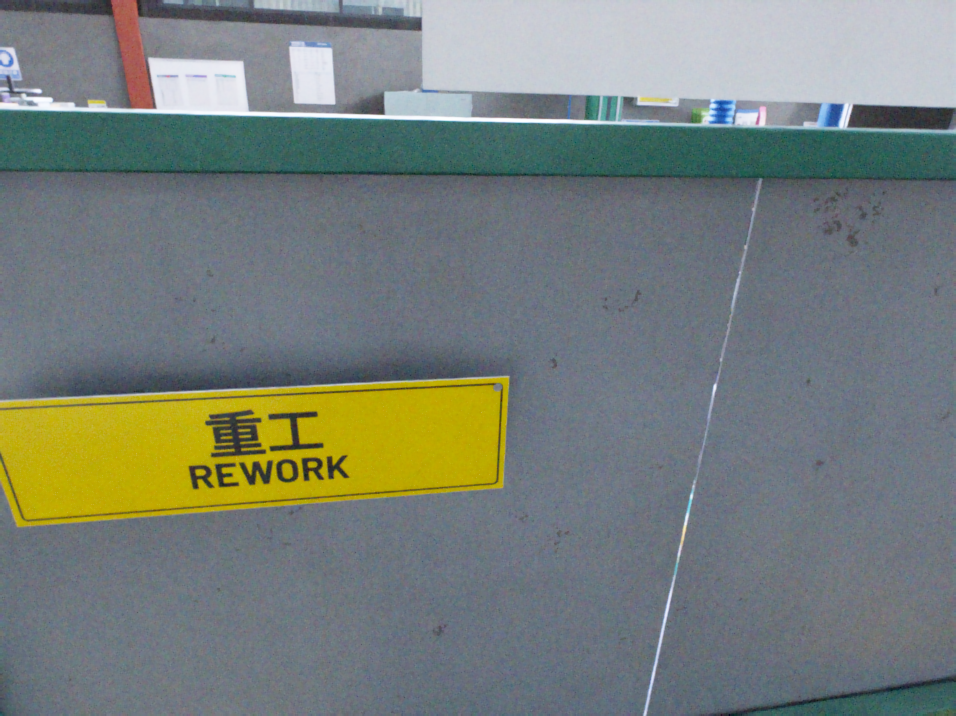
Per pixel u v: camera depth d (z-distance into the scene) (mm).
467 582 665
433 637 691
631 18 457
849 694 887
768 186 532
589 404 595
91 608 593
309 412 487
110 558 573
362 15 5966
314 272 494
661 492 659
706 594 741
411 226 492
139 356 498
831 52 494
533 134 435
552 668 749
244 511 577
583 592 703
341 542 612
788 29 481
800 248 564
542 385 577
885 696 879
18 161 386
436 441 519
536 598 693
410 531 622
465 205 493
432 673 715
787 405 639
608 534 672
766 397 630
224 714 684
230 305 493
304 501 521
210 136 399
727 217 538
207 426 476
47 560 562
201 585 604
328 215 477
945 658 891
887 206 561
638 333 571
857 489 711
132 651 624
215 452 487
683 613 748
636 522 671
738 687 832
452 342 542
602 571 694
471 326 538
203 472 492
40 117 378
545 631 719
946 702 873
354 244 490
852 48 496
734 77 489
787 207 544
